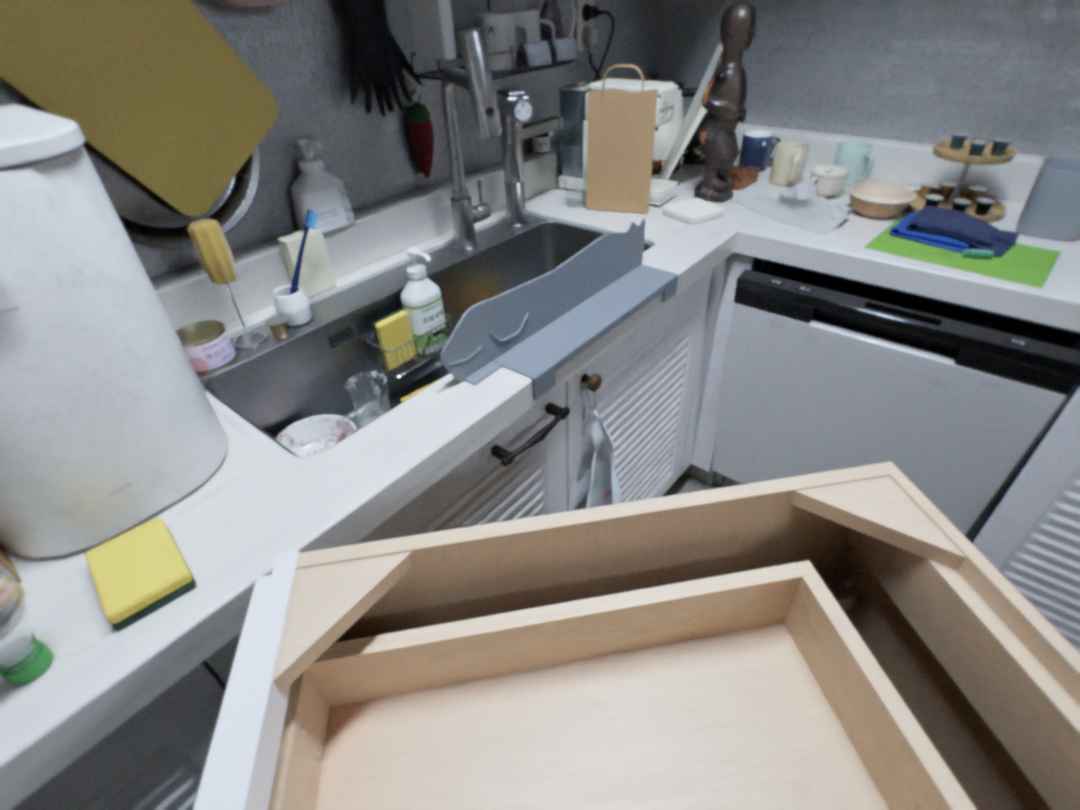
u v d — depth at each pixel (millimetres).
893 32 1355
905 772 441
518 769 499
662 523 547
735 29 1173
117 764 523
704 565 603
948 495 1210
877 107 1447
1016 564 1121
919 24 1319
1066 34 1184
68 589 543
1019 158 1284
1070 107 1232
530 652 551
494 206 1367
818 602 531
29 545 554
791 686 549
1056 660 416
